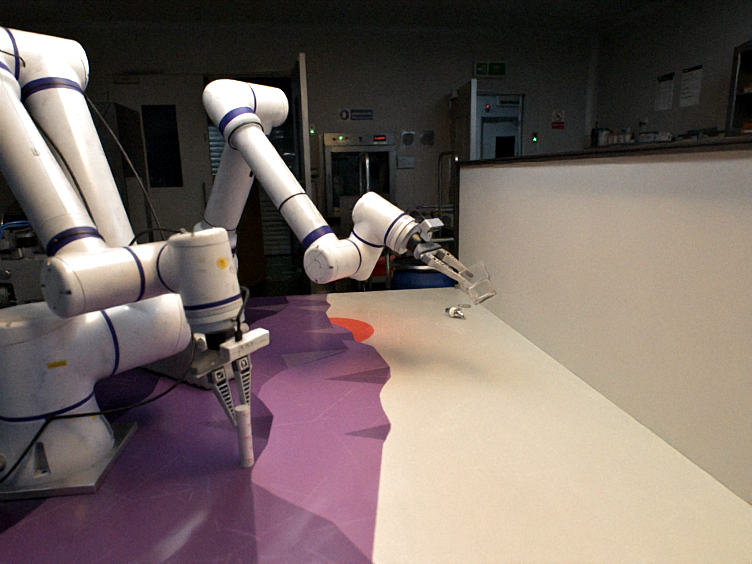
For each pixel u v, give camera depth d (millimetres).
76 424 885
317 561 686
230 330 867
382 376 1312
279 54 4769
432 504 800
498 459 920
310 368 1378
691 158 862
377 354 1473
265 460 935
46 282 775
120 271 808
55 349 844
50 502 822
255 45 4720
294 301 2116
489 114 7348
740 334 780
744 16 3482
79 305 764
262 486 856
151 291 866
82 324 897
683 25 4038
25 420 837
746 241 760
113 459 927
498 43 5061
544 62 5173
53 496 838
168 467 918
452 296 2138
